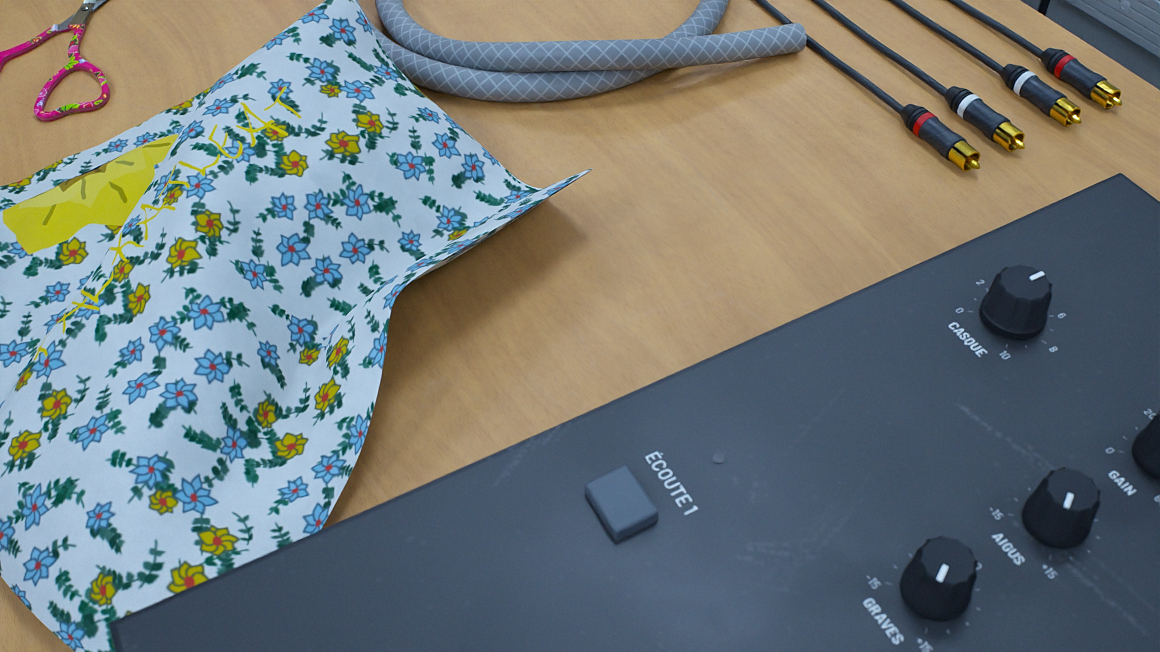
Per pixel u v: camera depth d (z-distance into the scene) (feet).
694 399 0.919
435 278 1.440
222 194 1.324
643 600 0.794
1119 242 1.025
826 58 1.734
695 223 1.491
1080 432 0.878
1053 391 0.908
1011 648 0.755
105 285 1.282
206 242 1.282
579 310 1.389
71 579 1.086
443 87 1.691
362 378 1.234
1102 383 0.911
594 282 1.422
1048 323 0.959
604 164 1.585
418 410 1.290
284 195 1.367
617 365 1.324
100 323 1.254
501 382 1.314
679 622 0.781
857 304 0.985
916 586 0.764
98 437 1.152
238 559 1.112
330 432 1.229
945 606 0.757
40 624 1.116
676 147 1.605
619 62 1.638
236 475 1.197
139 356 1.220
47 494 1.135
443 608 0.796
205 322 1.227
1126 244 1.023
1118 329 0.951
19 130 1.711
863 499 0.844
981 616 0.773
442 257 1.288
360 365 1.242
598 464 0.878
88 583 1.081
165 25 1.903
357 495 1.211
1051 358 0.932
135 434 1.147
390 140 1.465
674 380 0.934
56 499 1.128
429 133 1.503
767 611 0.784
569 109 1.679
